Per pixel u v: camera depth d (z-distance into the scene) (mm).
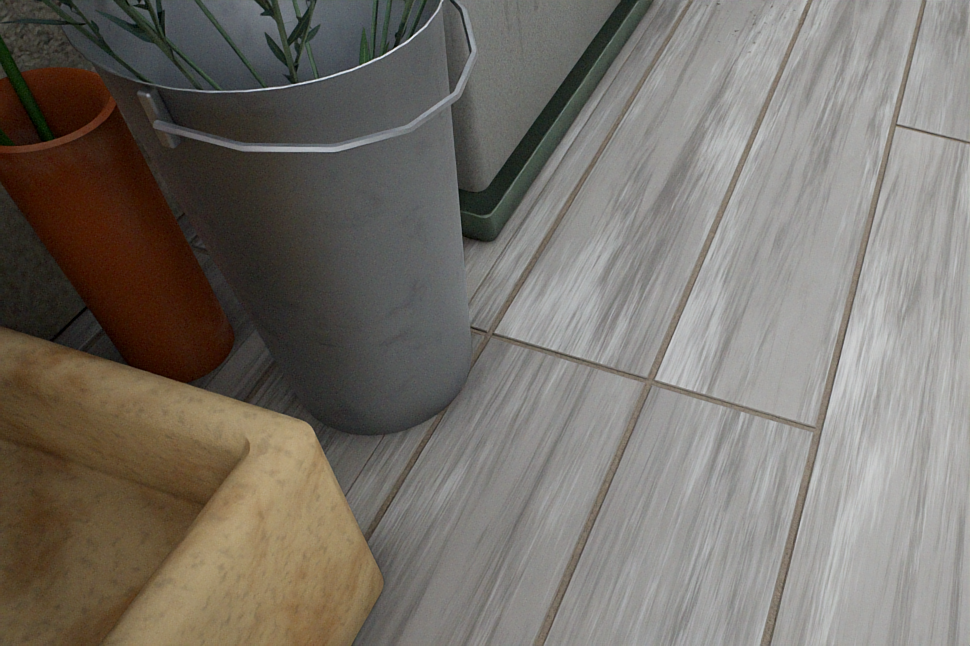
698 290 817
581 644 594
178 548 409
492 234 825
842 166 955
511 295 795
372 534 632
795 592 632
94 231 574
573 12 902
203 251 797
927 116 1029
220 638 423
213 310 693
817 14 1159
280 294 540
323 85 430
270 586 455
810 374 764
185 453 469
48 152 522
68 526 512
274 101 425
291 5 570
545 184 894
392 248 538
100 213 568
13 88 557
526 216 861
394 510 646
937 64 1105
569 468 682
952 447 727
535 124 949
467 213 806
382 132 455
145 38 371
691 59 1064
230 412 457
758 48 1092
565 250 835
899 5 1193
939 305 831
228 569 414
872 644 612
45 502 520
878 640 614
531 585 618
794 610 623
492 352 748
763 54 1085
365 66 436
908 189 939
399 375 633
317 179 470
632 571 632
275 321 569
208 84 565
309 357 597
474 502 656
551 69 885
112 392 459
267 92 419
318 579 504
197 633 403
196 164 455
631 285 813
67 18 406
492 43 739
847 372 769
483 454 683
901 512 682
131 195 580
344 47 597
